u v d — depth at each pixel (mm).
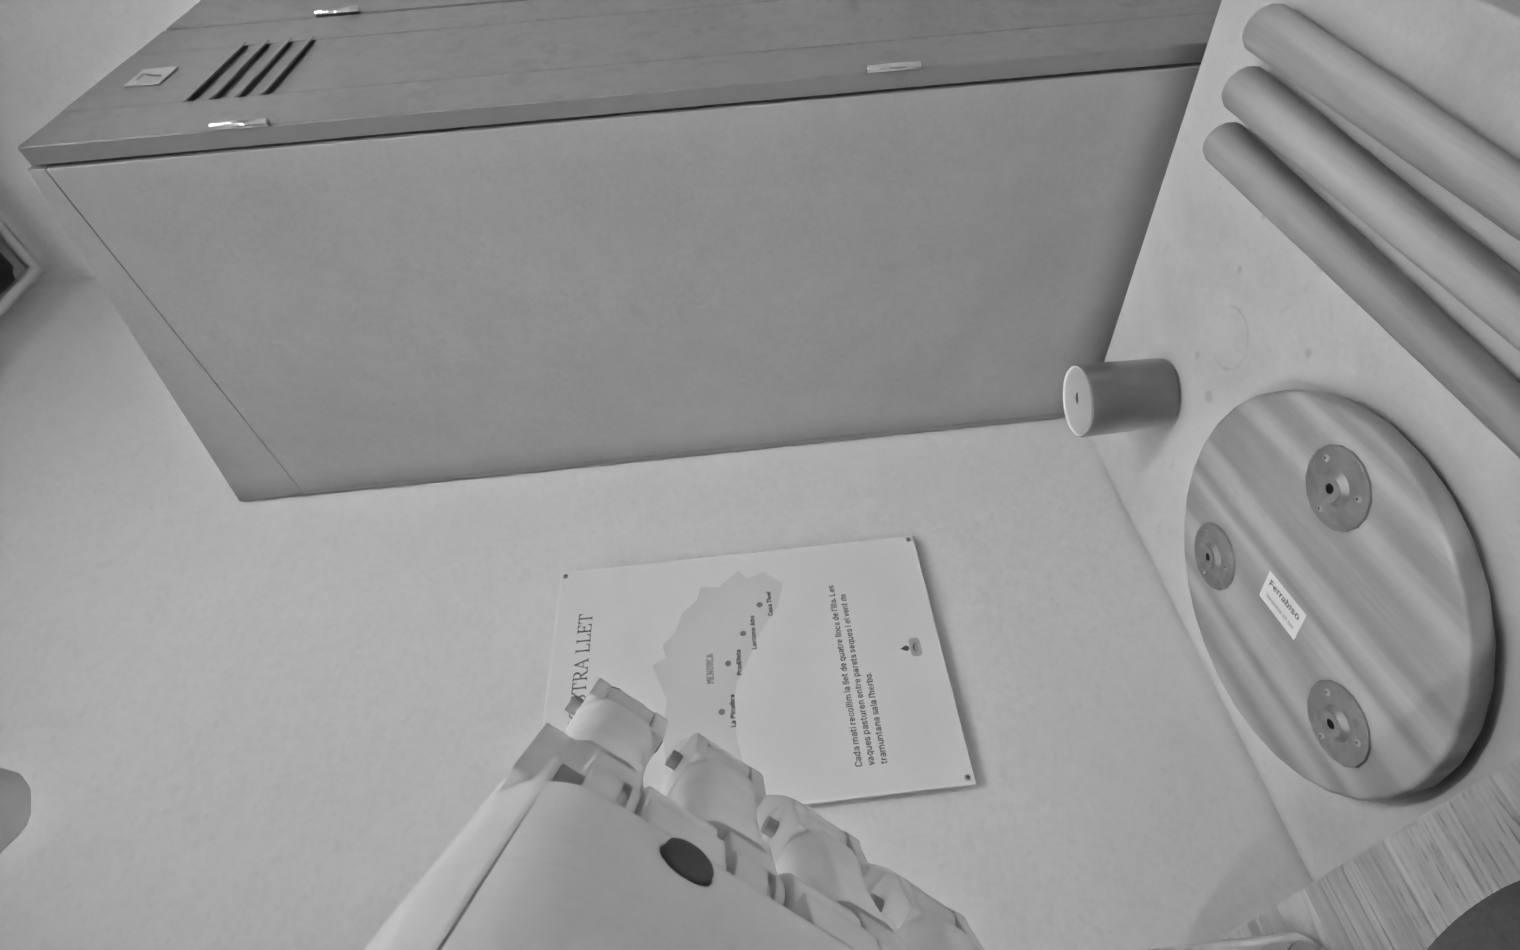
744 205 799
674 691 824
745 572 922
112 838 761
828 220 821
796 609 885
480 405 962
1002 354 984
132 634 918
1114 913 677
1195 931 665
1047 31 763
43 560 1000
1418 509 495
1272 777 722
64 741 831
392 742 813
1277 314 647
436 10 892
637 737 117
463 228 788
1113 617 872
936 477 1023
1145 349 873
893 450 1060
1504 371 446
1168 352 825
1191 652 839
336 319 852
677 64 750
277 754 810
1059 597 893
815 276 871
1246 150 626
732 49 771
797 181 785
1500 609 474
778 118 737
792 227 823
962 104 744
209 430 950
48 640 918
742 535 974
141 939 700
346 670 873
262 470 1007
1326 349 596
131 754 818
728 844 98
